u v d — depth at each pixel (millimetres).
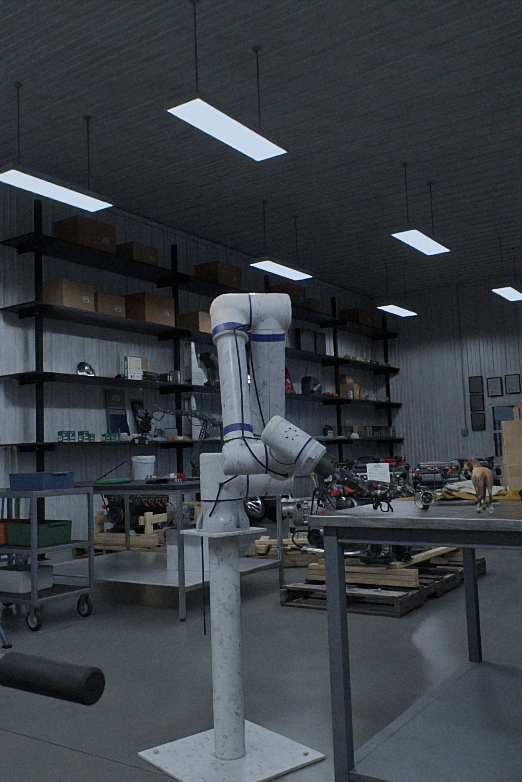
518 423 2918
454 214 10878
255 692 3336
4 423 8232
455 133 8066
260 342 2618
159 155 8358
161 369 10530
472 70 6723
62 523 4978
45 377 8162
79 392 9202
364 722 2921
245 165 8692
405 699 3169
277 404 2659
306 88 6927
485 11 5787
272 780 2436
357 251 12725
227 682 2606
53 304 8153
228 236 11552
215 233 11369
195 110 5379
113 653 4094
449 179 9455
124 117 7377
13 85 6637
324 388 14538
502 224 11427
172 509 8591
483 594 5319
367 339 16393
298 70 6607
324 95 7090
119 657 4007
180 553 4850
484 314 15247
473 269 14331
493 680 2821
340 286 15366
